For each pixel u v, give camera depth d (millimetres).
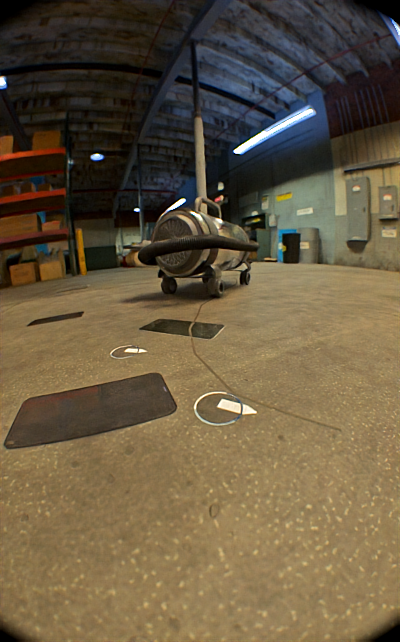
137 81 2685
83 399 163
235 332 309
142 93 3213
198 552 59
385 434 100
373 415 119
